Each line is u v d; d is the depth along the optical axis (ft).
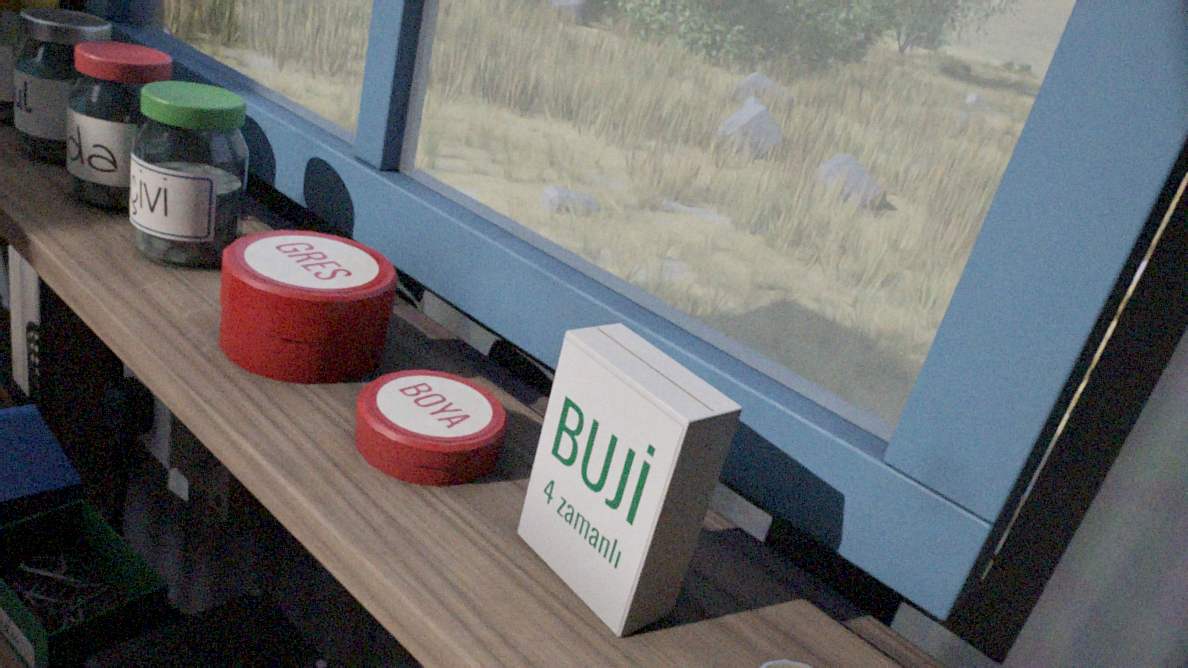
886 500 1.241
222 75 2.284
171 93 1.726
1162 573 1.189
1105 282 1.019
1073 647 1.311
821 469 1.299
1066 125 1.017
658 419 1.059
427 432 1.350
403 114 1.854
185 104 1.674
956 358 1.145
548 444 1.221
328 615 2.638
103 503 3.487
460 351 1.924
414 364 1.678
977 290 1.114
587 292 1.543
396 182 1.835
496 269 1.667
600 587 1.172
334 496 1.282
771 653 1.201
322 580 2.601
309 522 1.254
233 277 1.475
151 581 2.296
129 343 1.551
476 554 1.242
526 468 1.458
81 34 2.038
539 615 1.164
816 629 1.266
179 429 2.397
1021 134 1.051
